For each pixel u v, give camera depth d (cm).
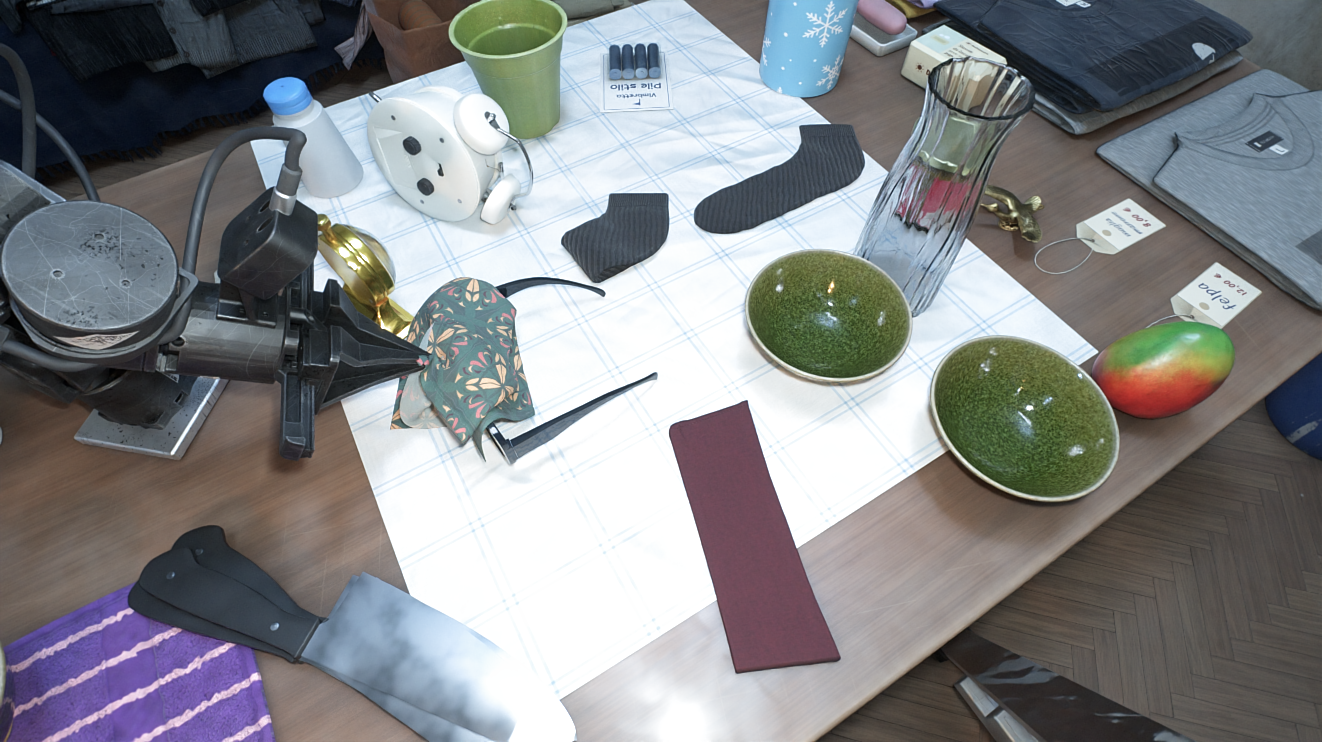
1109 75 66.1
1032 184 63.9
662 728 38.4
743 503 45.6
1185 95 71.7
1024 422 47.3
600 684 39.8
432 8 185.3
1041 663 107.0
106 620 41.9
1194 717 102.0
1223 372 43.4
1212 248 58.9
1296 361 51.9
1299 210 59.1
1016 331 53.9
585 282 57.7
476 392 43.4
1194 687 104.4
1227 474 124.9
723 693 39.4
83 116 167.0
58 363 30.4
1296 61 145.0
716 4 83.7
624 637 41.2
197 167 67.6
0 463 48.8
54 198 32.3
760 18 81.6
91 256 27.4
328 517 46.0
